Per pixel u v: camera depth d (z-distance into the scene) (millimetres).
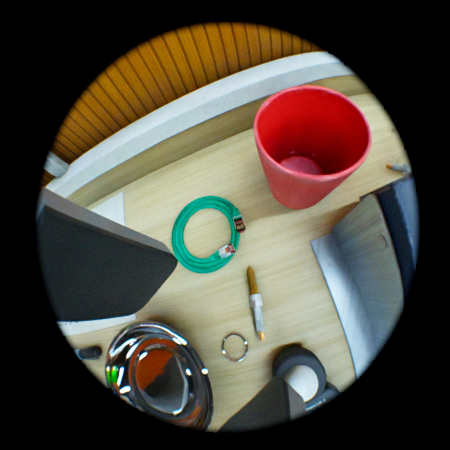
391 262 111
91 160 217
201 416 155
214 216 242
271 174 157
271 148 203
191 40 163
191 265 229
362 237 143
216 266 216
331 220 204
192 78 205
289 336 179
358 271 164
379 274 130
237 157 262
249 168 252
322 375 139
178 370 182
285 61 188
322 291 185
